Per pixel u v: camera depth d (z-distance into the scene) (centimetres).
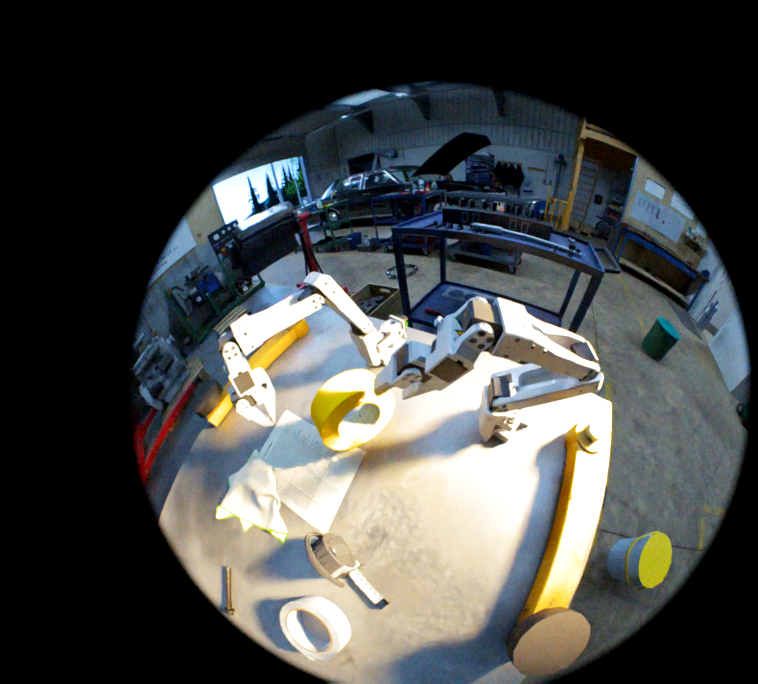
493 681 11.6
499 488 32.1
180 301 150.3
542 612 15.4
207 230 136.8
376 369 46.7
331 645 13.3
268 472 30.7
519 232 71.9
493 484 32.5
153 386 79.6
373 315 139.8
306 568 23.5
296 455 35.2
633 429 103.8
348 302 29.4
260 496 27.9
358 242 274.5
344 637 15.5
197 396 32.9
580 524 23.9
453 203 281.4
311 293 24.3
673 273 225.5
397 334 45.3
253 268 104.5
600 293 202.4
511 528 28.2
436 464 34.8
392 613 20.5
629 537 68.2
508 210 71.9
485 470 33.9
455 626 19.3
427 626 19.3
